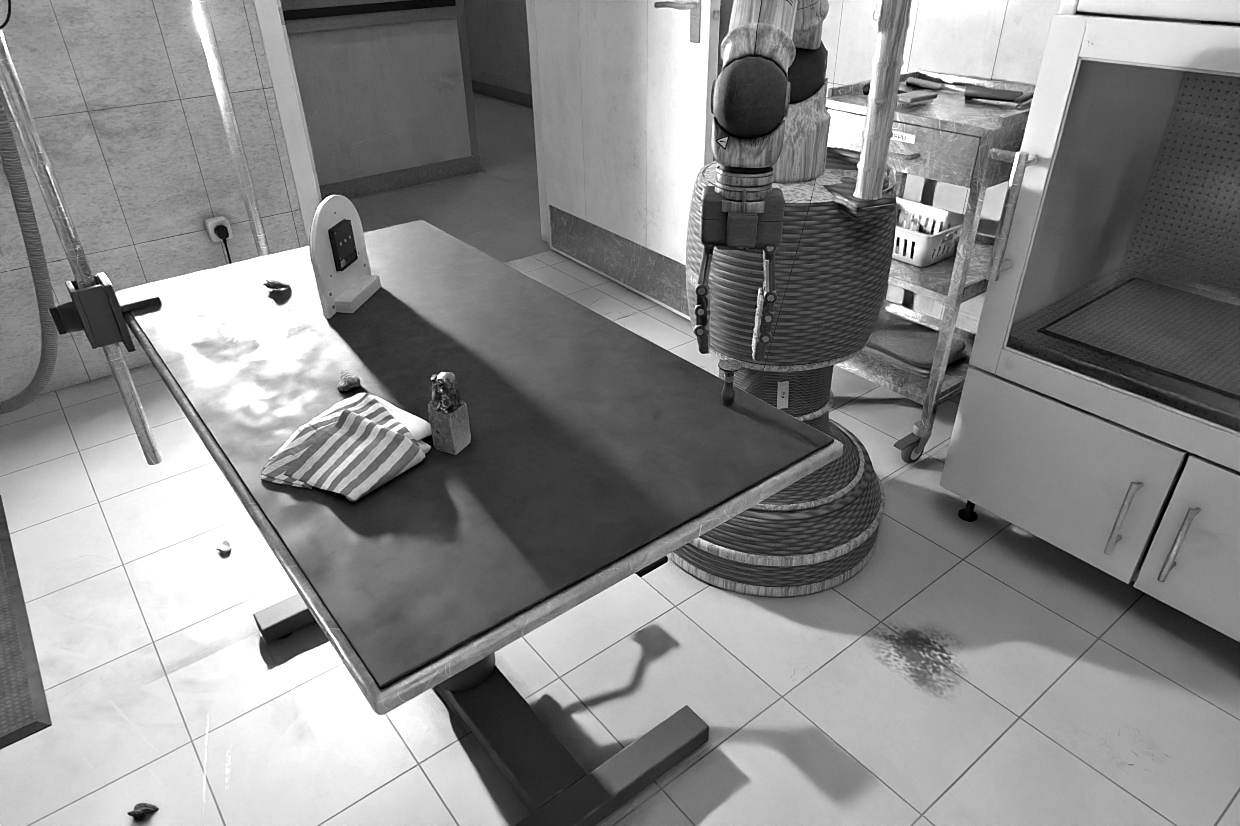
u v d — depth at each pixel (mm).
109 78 2335
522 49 5998
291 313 1303
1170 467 1469
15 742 1470
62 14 2213
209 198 2626
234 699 1541
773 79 830
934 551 1855
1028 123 1463
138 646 1659
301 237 2860
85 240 2461
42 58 2224
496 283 1392
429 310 1302
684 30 2455
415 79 4220
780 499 1700
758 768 1396
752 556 1690
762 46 849
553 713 1500
